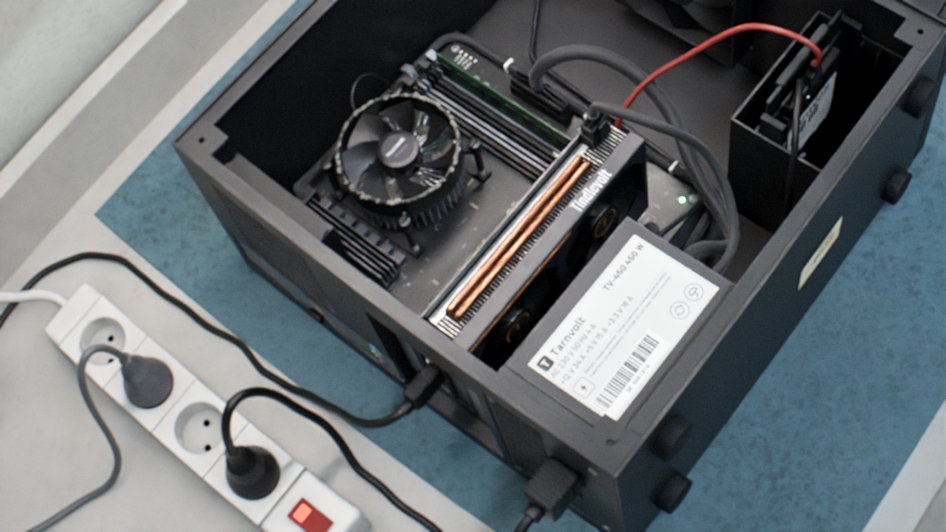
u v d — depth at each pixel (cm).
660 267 79.2
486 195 97.7
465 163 96.6
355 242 93.6
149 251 96.8
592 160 87.7
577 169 86.8
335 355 92.7
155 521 84.7
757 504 87.4
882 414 91.3
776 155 89.7
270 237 81.7
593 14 110.2
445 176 91.9
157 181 100.3
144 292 95.0
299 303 93.2
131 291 94.9
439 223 96.2
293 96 91.1
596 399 74.3
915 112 87.1
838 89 99.5
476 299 80.8
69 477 86.0
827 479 88.5
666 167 99.5
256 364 91.5
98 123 97.5
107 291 94.8
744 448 89.7
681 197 98.0
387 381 91.7
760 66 105.9
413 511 85.9
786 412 91.3
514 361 75.6
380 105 95.9
